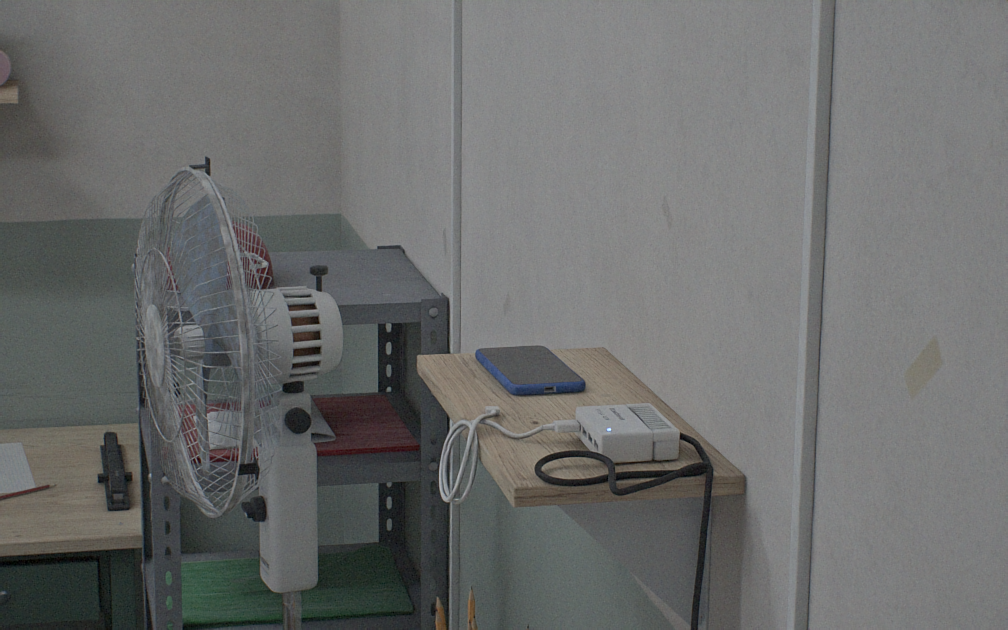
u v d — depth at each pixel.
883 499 1.500
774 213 1.700
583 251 2.307
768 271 1.720
